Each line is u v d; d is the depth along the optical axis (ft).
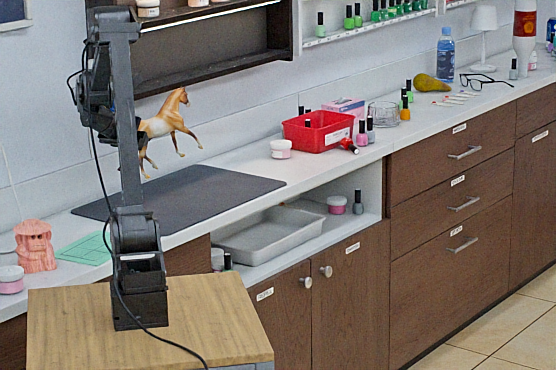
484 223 12.893
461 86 13.141
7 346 7.567
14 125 8.779
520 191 13.509
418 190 11.575
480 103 12.368
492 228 13.077
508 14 15.029
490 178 12.822
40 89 8.925
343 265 10.689
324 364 10.715
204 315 7.018
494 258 13.252
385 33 12.737
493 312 13.891
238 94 10.868
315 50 11.737
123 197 6.889
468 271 12.776
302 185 9.903
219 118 10.639
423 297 12.040
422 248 11.844
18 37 8.668
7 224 8.811
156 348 6.596
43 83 8.938
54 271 8.024
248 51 10.810
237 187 9.704
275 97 11.335
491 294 13.351
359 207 11.178
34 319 7.008
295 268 10.072
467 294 12.852
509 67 14.055
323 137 10.623
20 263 8.002
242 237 10.673
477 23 13.644
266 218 11.110
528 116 13.338
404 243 11.529
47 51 8.916
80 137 9.346
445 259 12.290
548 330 13.386
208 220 8.976
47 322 6.963
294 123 10.946
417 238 11.725
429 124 11.582
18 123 8.807
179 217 9.009
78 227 8.873
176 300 7.242
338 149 10.787
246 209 9.331
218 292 7.351
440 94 12.791
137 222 6.841
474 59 14.365
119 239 6.849
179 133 10.206
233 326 6.860
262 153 10.706
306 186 9.954
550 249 14.511
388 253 11.310
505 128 12.911
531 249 14.043
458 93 12.820
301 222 10.880
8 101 8.694
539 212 14.047
